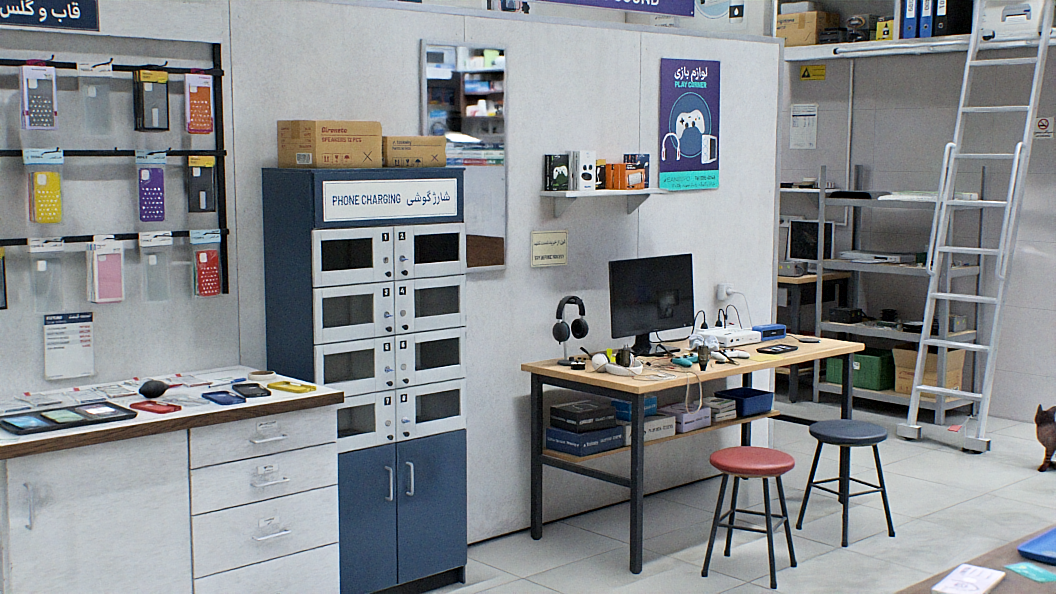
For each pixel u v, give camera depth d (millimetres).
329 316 4464
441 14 4741
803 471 6307
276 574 3767
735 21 8741
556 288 5292
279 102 4306
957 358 7517
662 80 5602
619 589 4634
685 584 4690
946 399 7452
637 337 5429
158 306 4077
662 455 5867
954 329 7477
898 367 7623
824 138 8291
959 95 7573
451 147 4818
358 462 4288
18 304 3774
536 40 5080
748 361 5191
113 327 3981
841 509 5657
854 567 4889
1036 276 7321
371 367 4451
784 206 8570
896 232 7960
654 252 5692
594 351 5487
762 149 6159
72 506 3318
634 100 5506
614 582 4707
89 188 3885
